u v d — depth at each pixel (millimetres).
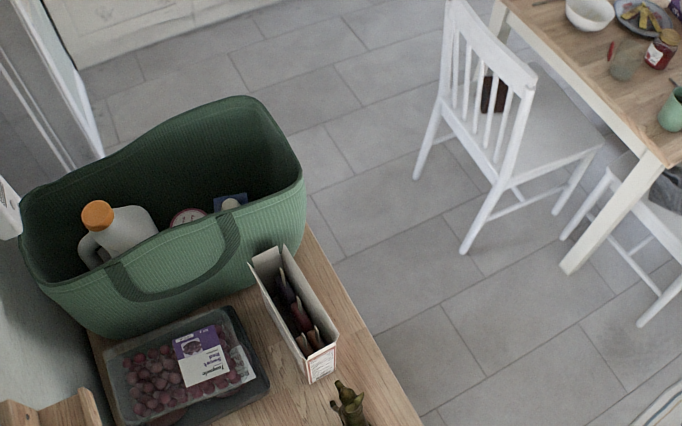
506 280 1882
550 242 1968
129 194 798
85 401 517
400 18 2623
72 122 1803
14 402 475
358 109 2291
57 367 675
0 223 550
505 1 1562
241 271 819
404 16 2633
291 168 776
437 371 1707
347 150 2171
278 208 712
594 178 2129
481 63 1359
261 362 817
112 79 2372
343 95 2331
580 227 2003
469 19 1312
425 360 1726
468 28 1332
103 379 793
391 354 1736
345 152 2166
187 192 877
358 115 2272
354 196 2056
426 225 1995
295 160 718
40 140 1605
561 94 1749
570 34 1474
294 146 2177
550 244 1962
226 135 798
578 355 1735
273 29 2560
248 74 2392
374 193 2065
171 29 2492
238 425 765
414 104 2314
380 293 1849
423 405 1648
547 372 1705
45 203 712
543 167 1587
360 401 672
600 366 1714
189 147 790
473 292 1856
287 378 805
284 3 2670
